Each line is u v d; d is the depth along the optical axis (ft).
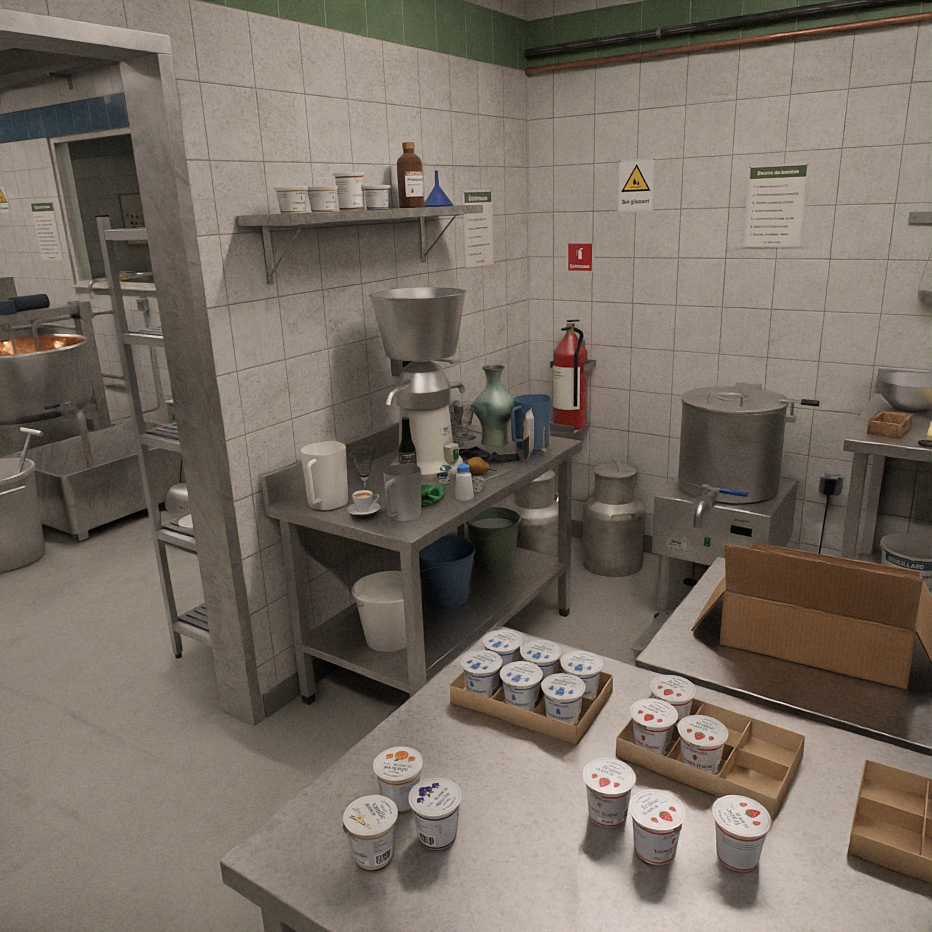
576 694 4.023
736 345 10.891
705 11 9.926
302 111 8.019
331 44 8.211
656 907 3.074
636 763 3.839
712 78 10.104
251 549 8.330
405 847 3.405
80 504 13.586
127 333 8.786
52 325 17.583
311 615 9.277
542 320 12.472
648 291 11.373
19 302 15.643
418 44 9.343
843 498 10.671
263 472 8.309
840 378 10.265
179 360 7.603
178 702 9.202
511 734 4.096
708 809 3.550
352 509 7.986
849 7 8.975
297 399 8.564
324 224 8.511
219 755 8.284
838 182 9.646
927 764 3.774
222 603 8.379
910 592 4.076
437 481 8.679
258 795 7.700
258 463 8.232
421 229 9.895
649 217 11.062
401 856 3.359
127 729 8.757
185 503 13.249
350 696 9.192
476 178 10.756
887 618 4.253
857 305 9.912
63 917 6.445
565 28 10.965
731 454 9.445
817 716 4.172
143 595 11.799
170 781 7.934
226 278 7.543
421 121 9.607
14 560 12.746
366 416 9.571
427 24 9.424
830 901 3.071
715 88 10.118
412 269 9.890
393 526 7.613
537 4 11.094
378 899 3.156
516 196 11.683
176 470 15.127
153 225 7.248
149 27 6.520
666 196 10.849
